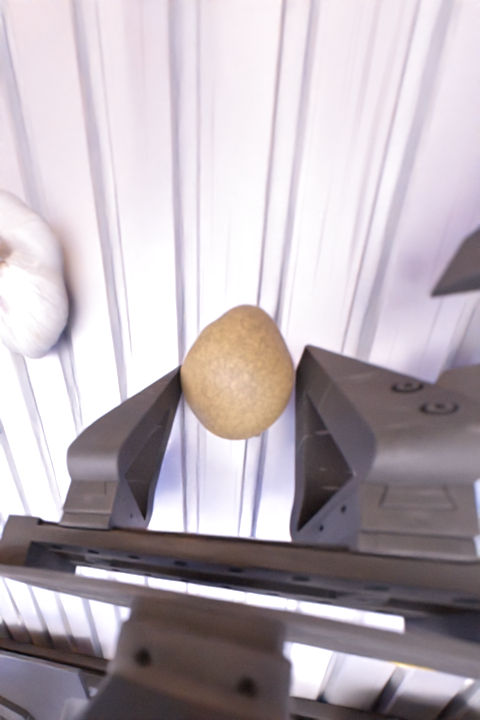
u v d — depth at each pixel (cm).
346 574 5.3
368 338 10.1
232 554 6.1
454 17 6.8
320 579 5.7
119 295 12.9
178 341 12.1
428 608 6.5
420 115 7.8
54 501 19.6
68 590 8.0
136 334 12.5
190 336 12.7
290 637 6.4
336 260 9.3
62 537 8.0
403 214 8.5
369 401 5.9
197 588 19.0
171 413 11.0
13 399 16.5
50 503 19.7
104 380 14.1
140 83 8.9
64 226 11.5
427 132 7.6
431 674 15.8
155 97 9.0
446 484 5.1
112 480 7.8
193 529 17.8
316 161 8.5
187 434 15.0
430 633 6.5
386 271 9.2
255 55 7.9
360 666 17.3
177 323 11.8
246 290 10.5
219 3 7.7
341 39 7.4
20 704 31.7
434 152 7.7
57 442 16.9
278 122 9.0
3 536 8.8
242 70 8.1
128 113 9.3
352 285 9.5
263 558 5.9
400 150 8.5
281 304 10.4
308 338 10.6
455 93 7.2
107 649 26.7
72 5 8.7
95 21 9.3
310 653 18.2
